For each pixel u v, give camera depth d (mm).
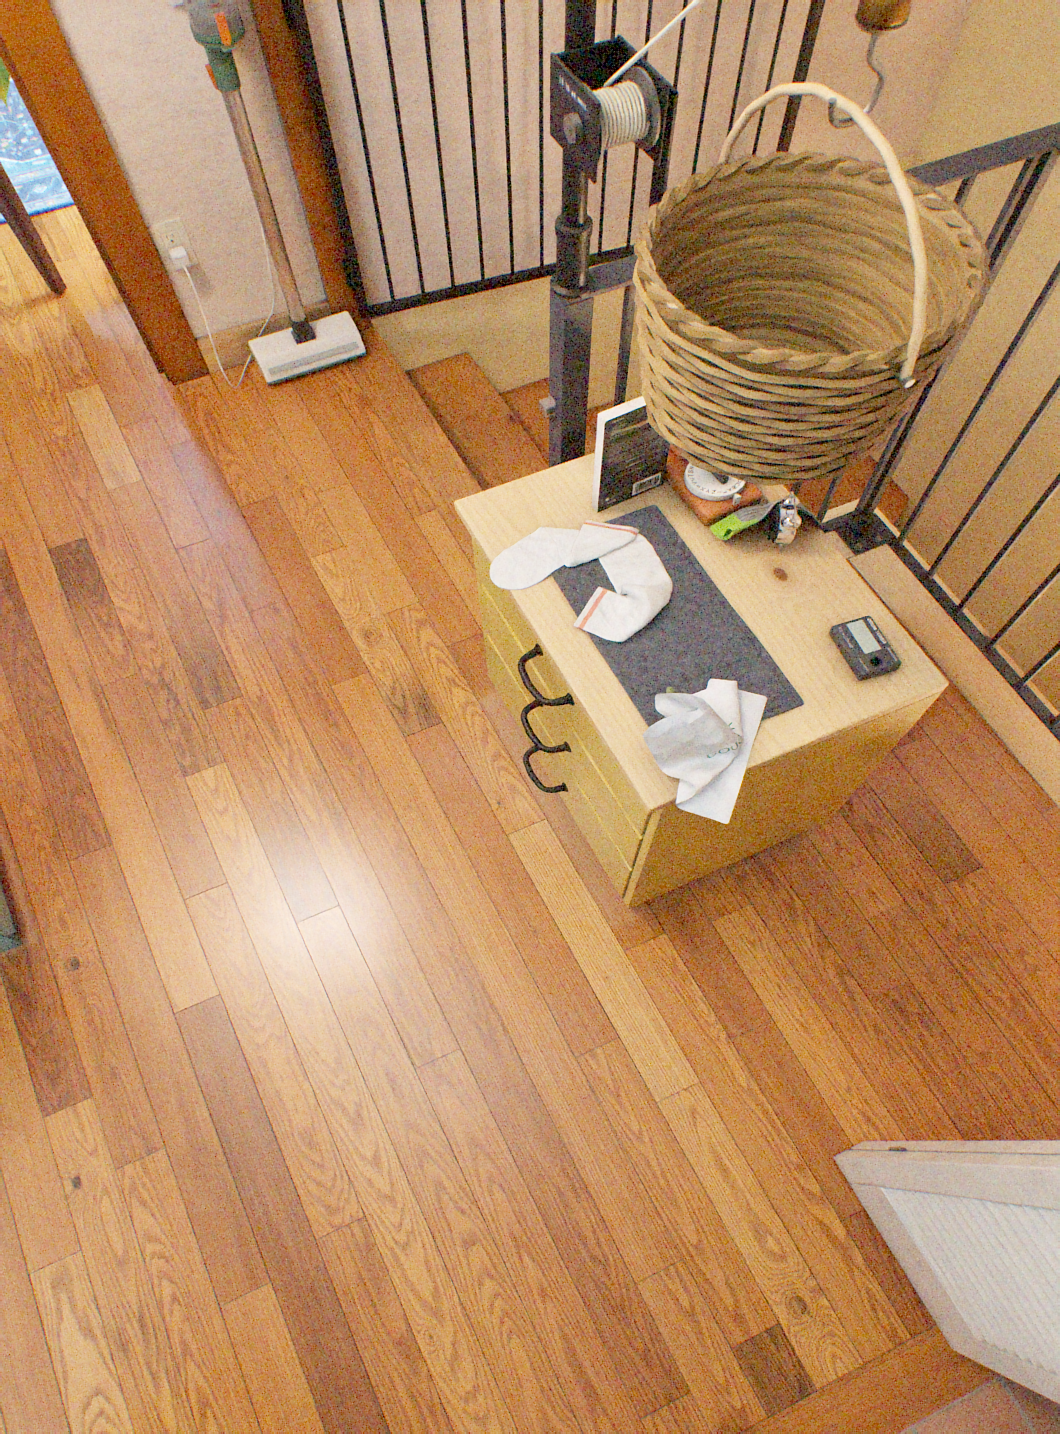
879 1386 1430
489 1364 1448
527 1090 1619
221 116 1869
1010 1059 1633
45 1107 1615
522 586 1281
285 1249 1518
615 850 1521
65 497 2193
